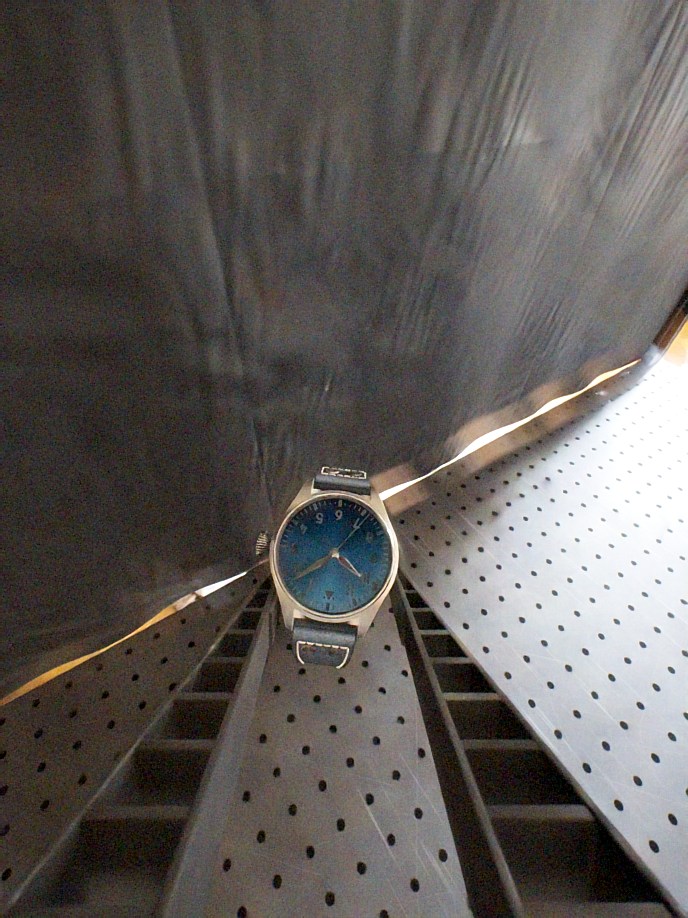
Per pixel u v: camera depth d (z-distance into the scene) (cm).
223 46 16.9
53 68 14.4
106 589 32.2
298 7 17.6
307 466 37.9
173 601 39.2
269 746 31.2
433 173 26.0
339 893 25.7
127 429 25.1
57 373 21.1
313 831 27.8
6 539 24.5
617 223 41.1
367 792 29.2
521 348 47.3
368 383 35.6
